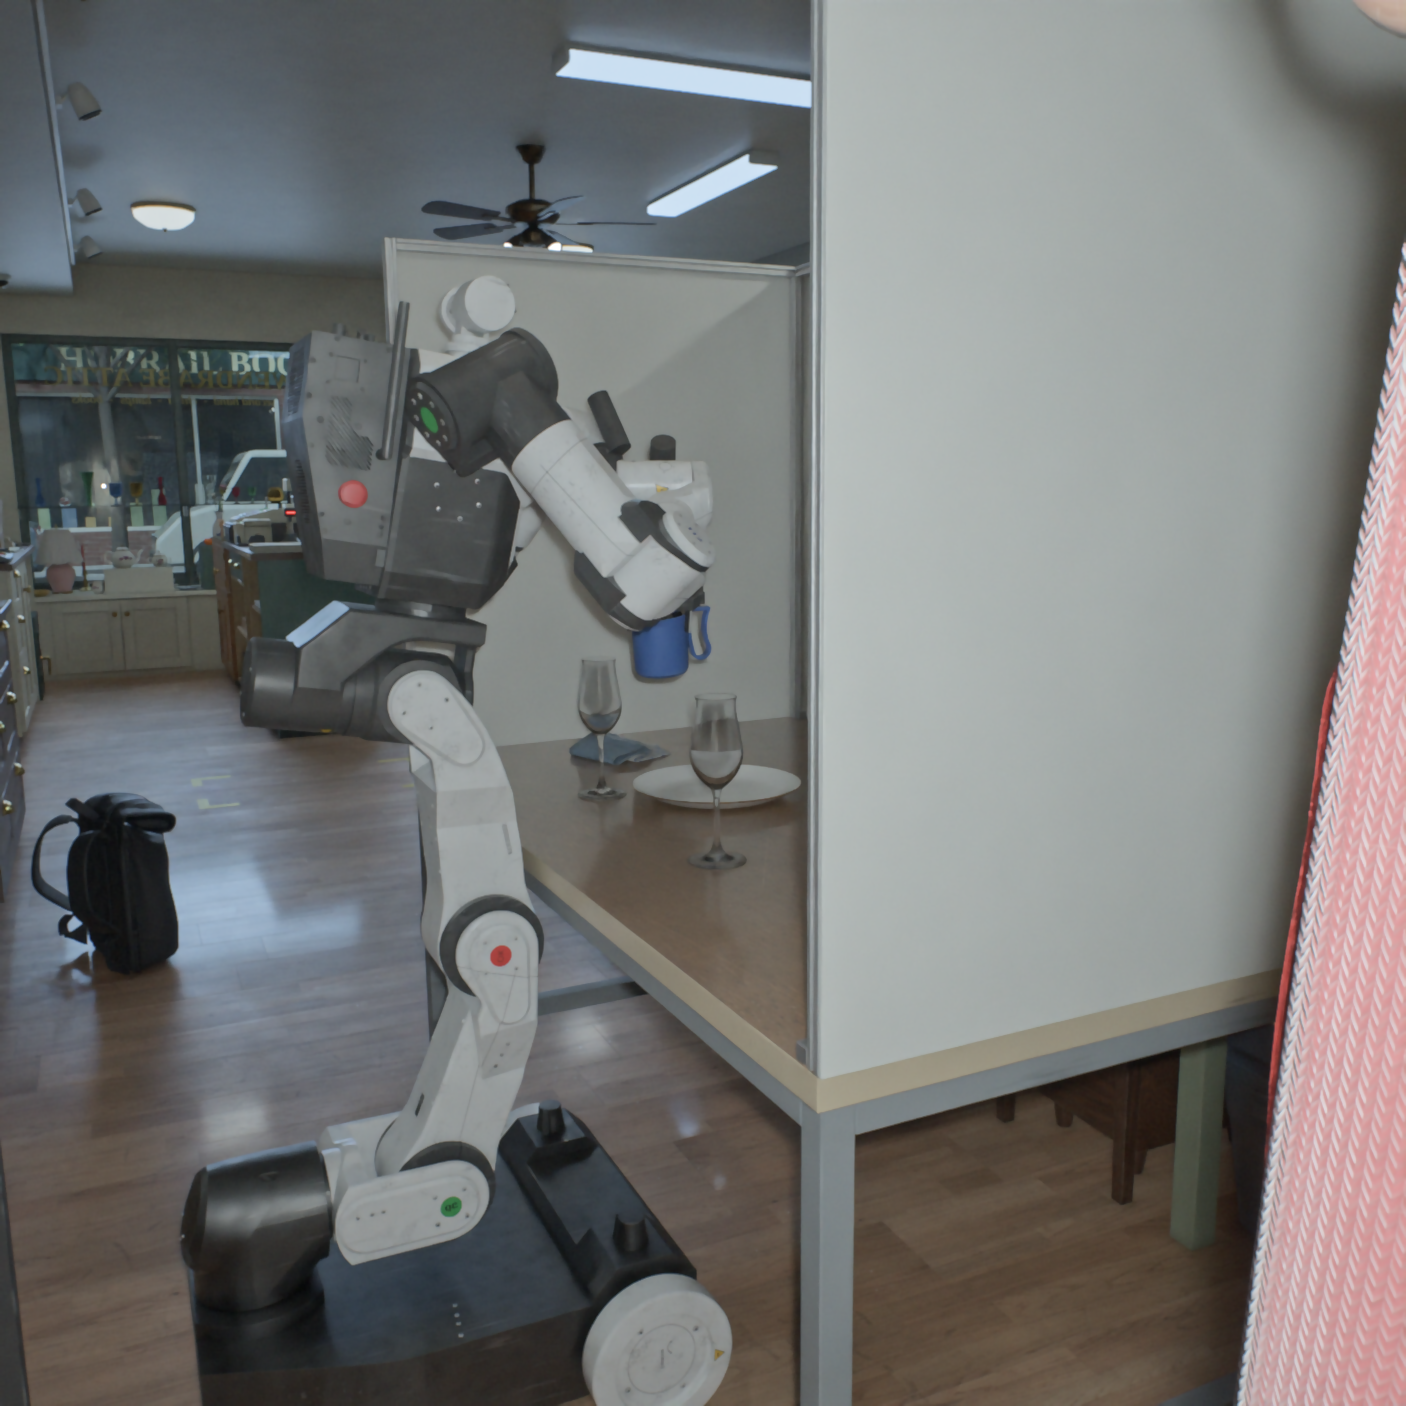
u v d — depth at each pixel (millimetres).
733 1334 1882
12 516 8565
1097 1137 2433
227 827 4716
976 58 1005
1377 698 259
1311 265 1197
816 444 1016
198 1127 2508
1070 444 1104
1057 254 1068
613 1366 1637
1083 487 1118
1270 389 1198
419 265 2293
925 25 981
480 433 1416
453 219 7261
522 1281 1736
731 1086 2654
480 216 5622
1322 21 1157
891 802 1078
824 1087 1100
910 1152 2386
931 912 1115
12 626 5922
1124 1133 2179
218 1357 1591
